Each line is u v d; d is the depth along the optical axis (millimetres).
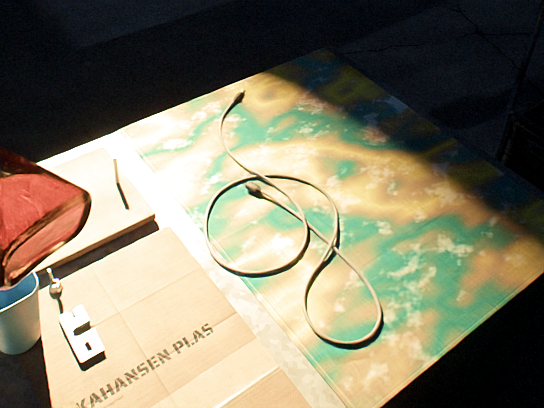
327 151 1053
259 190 963
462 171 1026
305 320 796
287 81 1209
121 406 698
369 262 872
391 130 1103
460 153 1061
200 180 988
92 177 964
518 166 2126
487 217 947
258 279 843
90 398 704
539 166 2060
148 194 961
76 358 742
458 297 832
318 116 1127
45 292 812
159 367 736
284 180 994
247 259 869
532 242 911
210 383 723
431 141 1083
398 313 809
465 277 858
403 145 1072
